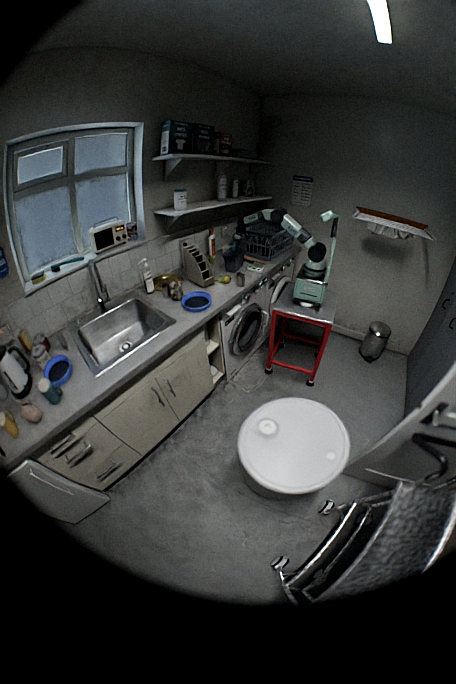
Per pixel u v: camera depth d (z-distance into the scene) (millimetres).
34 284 598
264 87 1482
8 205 388
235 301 1429
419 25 236
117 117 740
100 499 368
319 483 499
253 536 509
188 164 1359
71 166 698
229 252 1624
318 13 396
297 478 522
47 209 661
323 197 1915
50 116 374
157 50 632
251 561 304
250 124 1774
